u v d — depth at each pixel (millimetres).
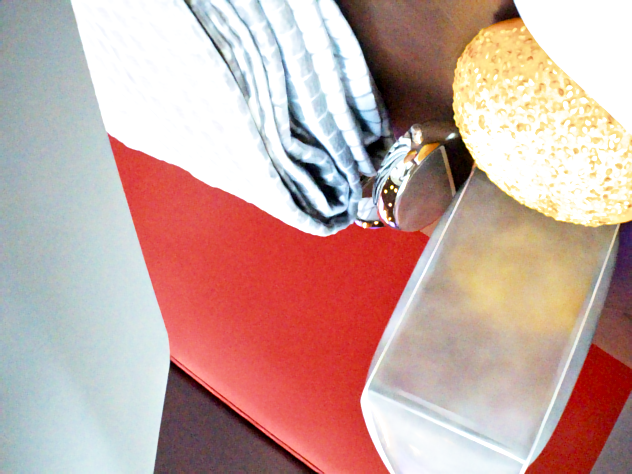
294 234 873
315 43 243
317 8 233
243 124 234
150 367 94
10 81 55
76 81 69
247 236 879
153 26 210
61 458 69
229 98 226
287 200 268
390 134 309
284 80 242
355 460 780
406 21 237
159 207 904
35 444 64
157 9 198
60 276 66
